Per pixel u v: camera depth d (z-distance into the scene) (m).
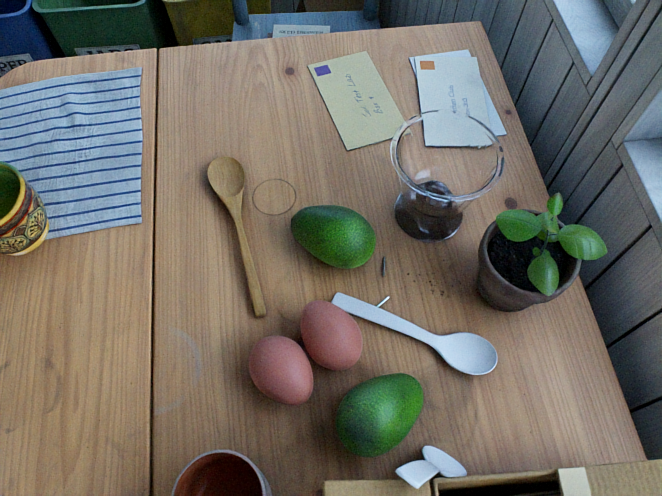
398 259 0.651
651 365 0.606
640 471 0.416
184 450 0.548
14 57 1.414
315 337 0.549
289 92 0.773
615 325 0.669
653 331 0.597
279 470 0.541
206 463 0.505
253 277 0.624
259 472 0.466
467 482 0.430
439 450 0.547
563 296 0.631
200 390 0.577
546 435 0.558
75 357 0.592
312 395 0.576
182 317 0.615
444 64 0.796
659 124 0.593
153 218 0.679
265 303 0.623
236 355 0.595
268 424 0.561
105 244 0.657
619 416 0.568
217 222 0.673
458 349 0.597
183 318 0.614
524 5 0.810
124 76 0.783
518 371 0.589
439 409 0.570
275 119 0.750
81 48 1.423
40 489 0.530
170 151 0.723
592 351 0.600
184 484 0.485
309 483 0.535
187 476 0.483
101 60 0.800
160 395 0.574
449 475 0.490
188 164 0.713
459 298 0.629
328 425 0.561
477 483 0.449
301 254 0.653
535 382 0.584
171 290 0.630
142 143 0.729
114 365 0.588
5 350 0.595
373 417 0.496
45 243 0.657
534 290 0.549
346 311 0.613
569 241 0.510
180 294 0.628
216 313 0.617
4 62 1.422
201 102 0.763
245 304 0.623
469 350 0.597
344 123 0.745
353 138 0.733
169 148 0.725
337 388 0.579
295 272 0.642
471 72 0.790
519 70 0.850
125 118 0.747
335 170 0.711
